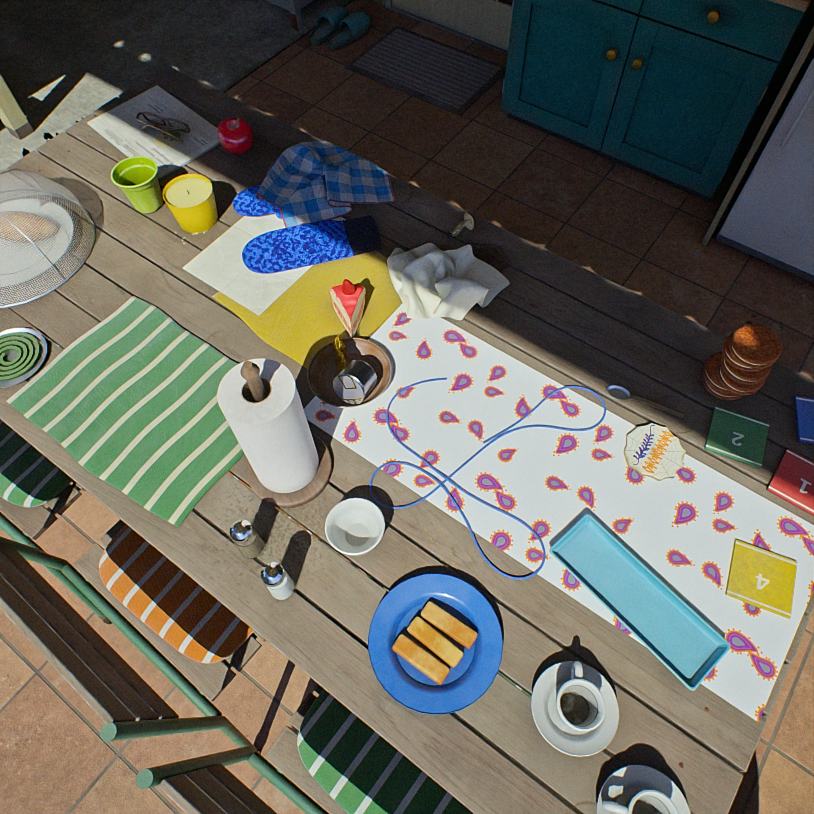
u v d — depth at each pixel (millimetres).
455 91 2757
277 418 837
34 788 1478
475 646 909
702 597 940
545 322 1214
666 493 1023
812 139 1833
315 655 912
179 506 1027
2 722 1549
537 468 1049
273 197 1347
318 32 2986
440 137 2623
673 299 2174
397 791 1047
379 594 954
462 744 852
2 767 1500
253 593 958
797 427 1083
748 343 1021
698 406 1108
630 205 2405
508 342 1189
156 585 1226
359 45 2965
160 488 1044
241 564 981
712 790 821
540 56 2330
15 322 1228
